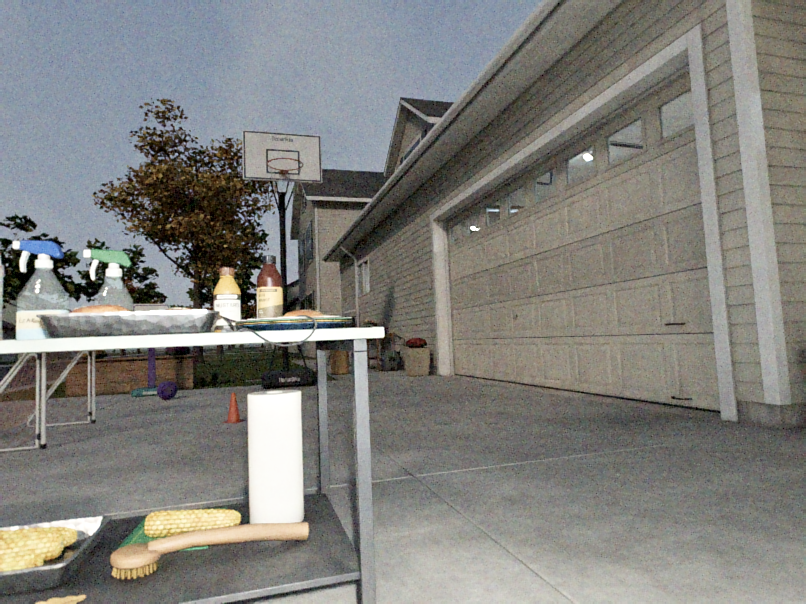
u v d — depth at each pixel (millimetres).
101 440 3427
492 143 6088
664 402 3930
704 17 3263
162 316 842
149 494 2107
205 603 784
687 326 3709
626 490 1896
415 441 2956
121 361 7106
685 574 1235
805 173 3070
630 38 3889
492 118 6010
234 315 1198
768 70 3051
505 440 2879
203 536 926
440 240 8035
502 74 4962
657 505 1723
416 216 8826
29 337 1101
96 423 4245
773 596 1119
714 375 3504
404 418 3822
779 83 3072
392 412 4159
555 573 1268
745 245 3022
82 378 6952
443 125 6244
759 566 1260
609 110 4293
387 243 10667
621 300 4362
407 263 9382
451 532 1562
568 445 2685
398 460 2513
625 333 4318
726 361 3135
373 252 11859
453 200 7197
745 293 3031
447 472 2266
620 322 4379
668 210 3857
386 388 6202
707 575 1226
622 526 1552
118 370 7086
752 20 3039
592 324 4735
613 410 3783
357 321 13444
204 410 4808
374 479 2190
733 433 2809
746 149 2998
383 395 5444
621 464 2264
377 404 4712
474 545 1458
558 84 4786
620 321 4377
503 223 6332
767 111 3026
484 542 1476
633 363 4238
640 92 3990
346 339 936
